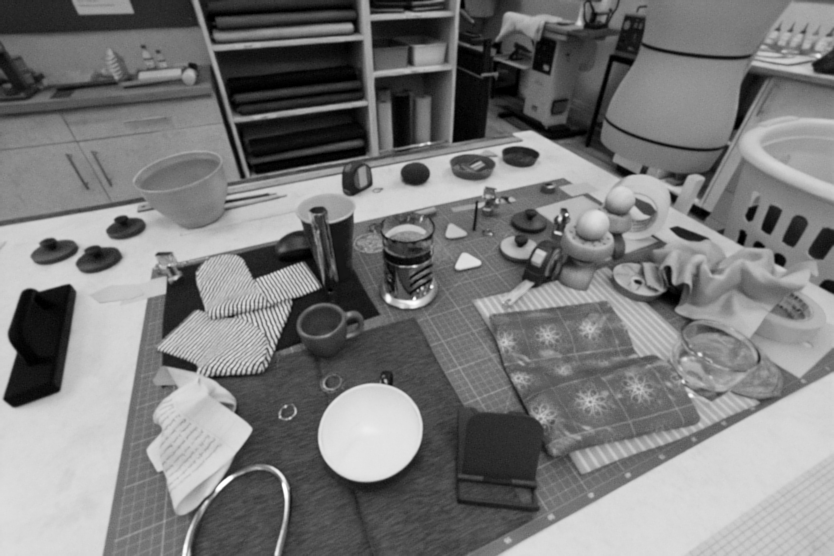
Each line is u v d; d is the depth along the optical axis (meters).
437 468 0.411
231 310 0.572
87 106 1.600
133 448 0.429
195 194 0.710
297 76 1.940
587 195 0.878
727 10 0.821
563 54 3.303
